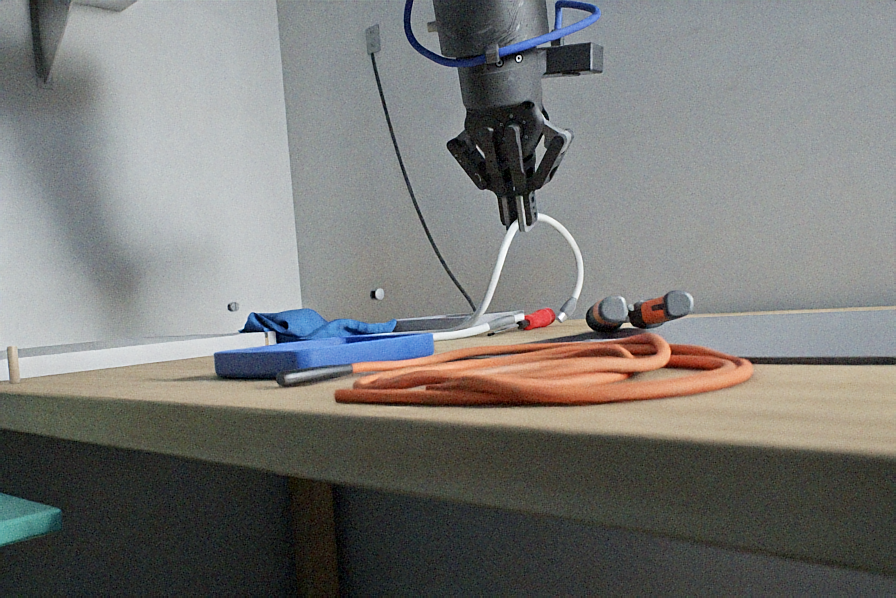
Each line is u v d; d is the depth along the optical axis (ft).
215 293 4.466
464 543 4.036
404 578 4.362
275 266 4.735
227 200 4.544
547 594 3.695
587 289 3.442
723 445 0.737
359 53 4.348
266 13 4.781
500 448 0.920
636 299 3.283
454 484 0.974
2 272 3.745
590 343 1.595
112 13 4.155
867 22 2.643
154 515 4.174
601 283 3.392
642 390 0.996
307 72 4.667
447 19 2.431
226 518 4.446
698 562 3.170
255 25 4.726
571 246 2.949
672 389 1.004
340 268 4.573
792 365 1.241
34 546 3.783
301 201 4.784
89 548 3.948
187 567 4.282
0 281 3.737
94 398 1.674
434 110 3.994
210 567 4.370
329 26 4.506
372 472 1.077
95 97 4.074
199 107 4.457
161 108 4.307
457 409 1.058
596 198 3.384
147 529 4.146
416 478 1.019
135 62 4.224
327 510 4.563
